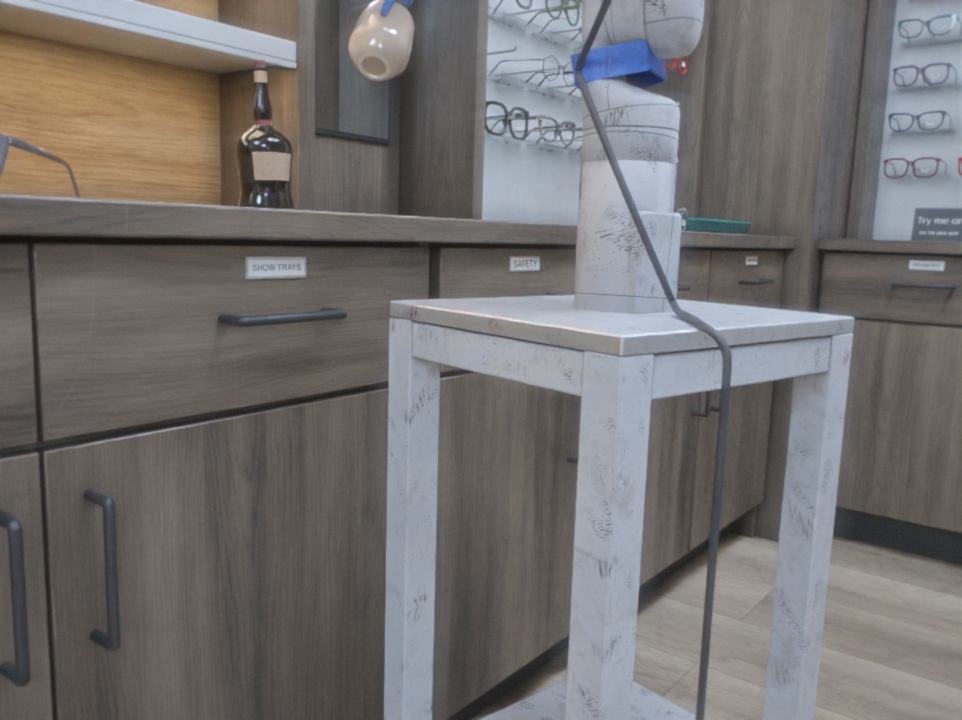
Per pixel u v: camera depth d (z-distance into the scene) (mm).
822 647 1621
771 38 2064
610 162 723
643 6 735
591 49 759
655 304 787
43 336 657
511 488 1220
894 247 1998
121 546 732
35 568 674
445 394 1070
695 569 1986
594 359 621
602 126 731
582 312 771
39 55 1021
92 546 711
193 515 788
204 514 798
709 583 652
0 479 644
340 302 906
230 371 802
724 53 2139
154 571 762
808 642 850
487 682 1230
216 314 782
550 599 1351
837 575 1977
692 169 2192
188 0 1170
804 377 822
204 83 1205
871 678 1510
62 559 691
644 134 755
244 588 847
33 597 675
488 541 1188
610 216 770
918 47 2305
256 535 851
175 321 748
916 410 2023
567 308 809
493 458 1174
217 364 789
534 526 1284
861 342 2084
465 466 1123
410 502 838
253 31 1165
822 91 2004
